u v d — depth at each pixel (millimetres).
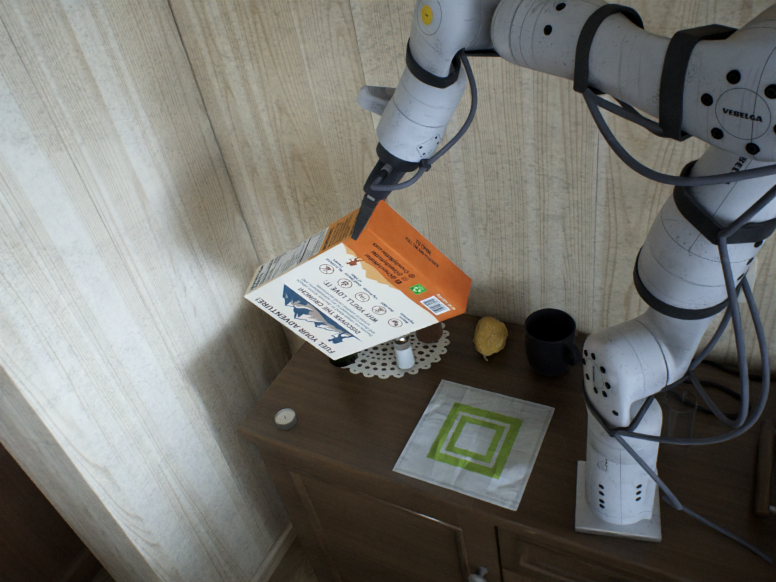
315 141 1279
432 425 1128
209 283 1459
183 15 1237
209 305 1470
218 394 1546
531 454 1047
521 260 1225
